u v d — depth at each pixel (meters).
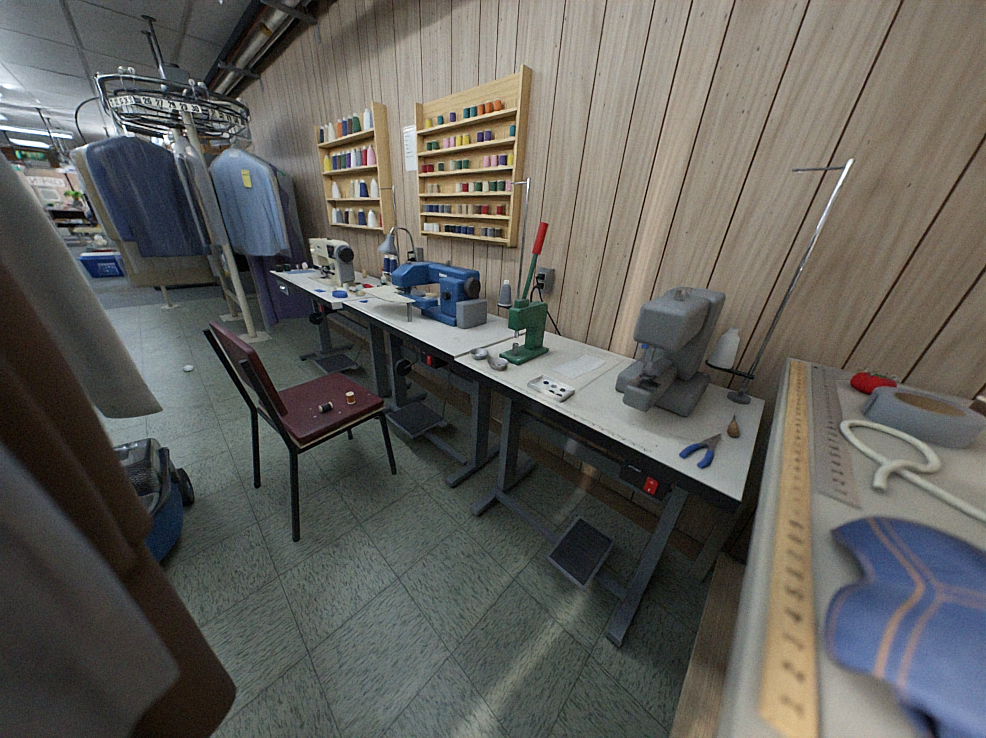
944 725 0.203
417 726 0.795
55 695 0.187
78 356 0.564
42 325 0.269
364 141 1.997
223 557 1.154
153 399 0.619
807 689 0.224
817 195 0.751
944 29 0.586
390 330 1.369
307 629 0.968
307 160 2.699
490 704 0.838
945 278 0.660
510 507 1.340
